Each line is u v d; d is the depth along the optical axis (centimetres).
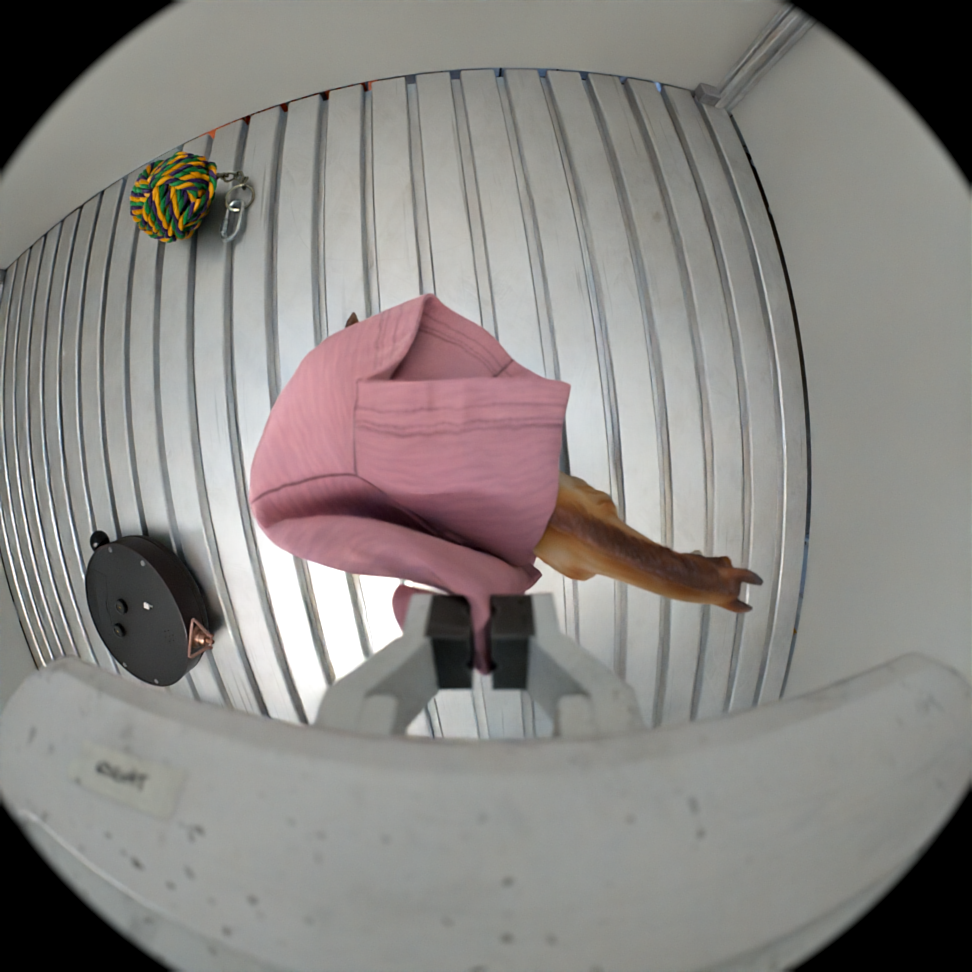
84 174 18.9
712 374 27.8
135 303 25.4
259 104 22.3
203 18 9.8
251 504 15.8
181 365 26.4
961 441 12.8
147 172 17.5
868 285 18.2
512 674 8.8
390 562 11.3
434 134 24.7
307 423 17.0
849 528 24.5
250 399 27.1
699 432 28.4
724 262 26.8
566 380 27.6
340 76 21.9
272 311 27.4
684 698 31.5
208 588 28.8
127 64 10.0
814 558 29.1
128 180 23.2
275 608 29.2
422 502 15.8
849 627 23.9
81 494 27.3
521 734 31.3
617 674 32.1
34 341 24.8
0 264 20.9
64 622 29.0
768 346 28.5
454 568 10.3
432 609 9.2
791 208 23.2
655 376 28.9
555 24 17.7
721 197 25.8
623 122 24.7
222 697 30.4
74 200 21.4
